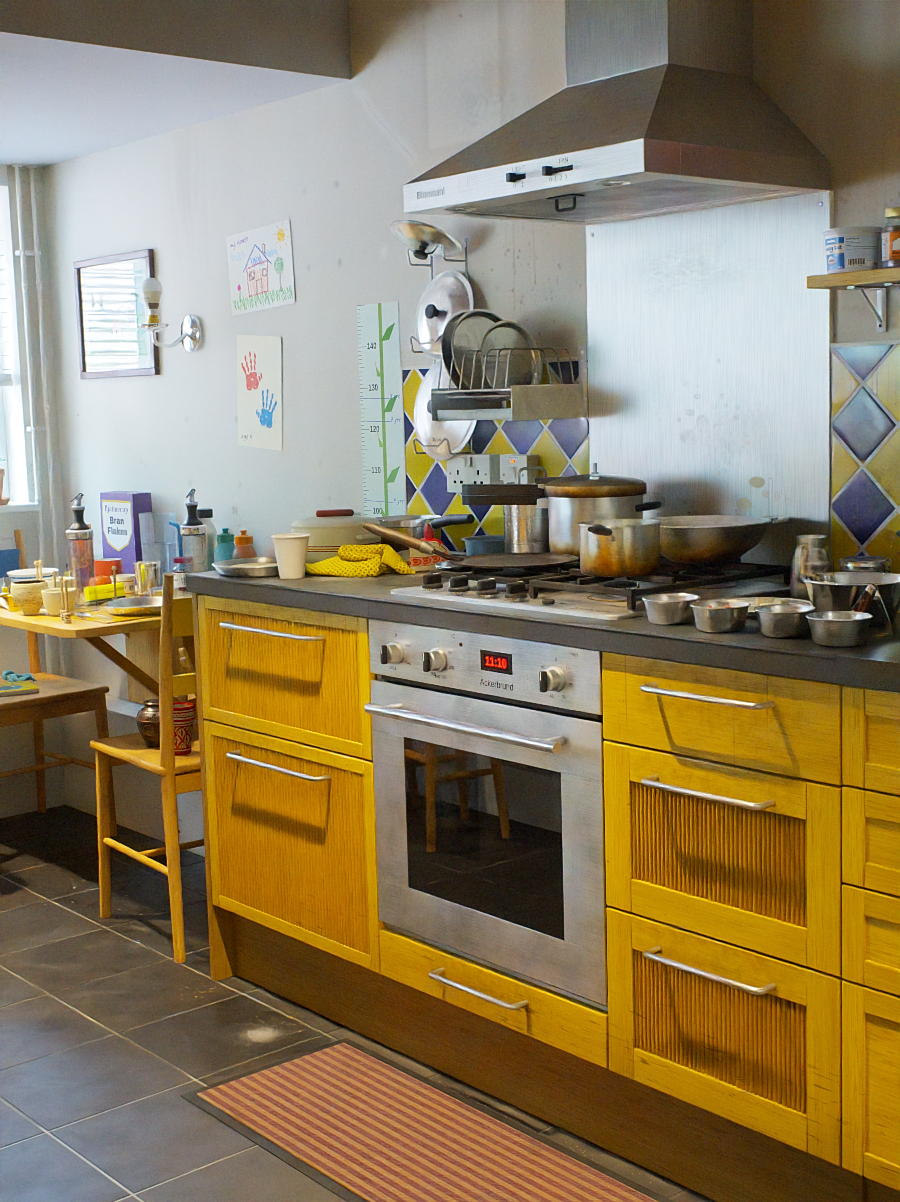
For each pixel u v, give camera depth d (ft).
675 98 8.604
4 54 11.102
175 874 11.795
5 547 16.382
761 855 7.459
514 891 8.815
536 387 10.422
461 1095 9.440
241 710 10.794
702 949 7.780
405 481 12.280
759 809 7.276
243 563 11.245
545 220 10.143
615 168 8.190
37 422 16.507
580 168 8.378
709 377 9.866
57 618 12.966
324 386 13.006
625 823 8.092
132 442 15.509
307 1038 10.369
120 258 15.193
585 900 8.379
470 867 9.087
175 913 11.815
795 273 9.293
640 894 8.065
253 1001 11.037
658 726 7.845
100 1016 10.850
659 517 10.306
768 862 7.422
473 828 9.029
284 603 10.176
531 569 9.477
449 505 11.921
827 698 7.047
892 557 9.002
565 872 8.475
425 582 9.422
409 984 9.647
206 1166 8.672
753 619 8.092
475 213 9.735
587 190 8.709
